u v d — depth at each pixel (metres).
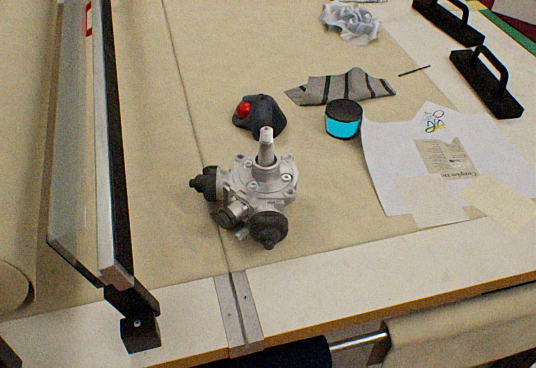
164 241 0.670
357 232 0.685
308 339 0.693
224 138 0.828
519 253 0.664
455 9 1.182
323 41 1.065
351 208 0.717
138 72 0.969
